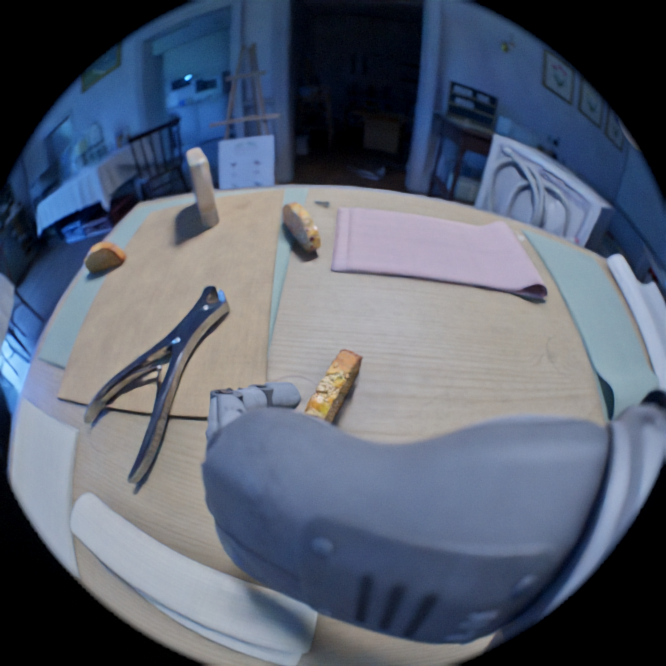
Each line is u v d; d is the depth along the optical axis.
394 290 0.311
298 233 0.347
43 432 0.160
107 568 0.093
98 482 0.155
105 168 1.303
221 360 0.245
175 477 0.178
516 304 0.307
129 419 0.203
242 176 1.672
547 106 1.056
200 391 0.224
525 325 0.286
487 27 0.589
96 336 0.254
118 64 0.721
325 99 2.614
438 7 0.566
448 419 0.219
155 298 0.292
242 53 0.982
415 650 0.074
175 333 0.239
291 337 0.268
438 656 0.060
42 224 1.453
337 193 0.461
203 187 0.325
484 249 0.370
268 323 0.272
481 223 0.432
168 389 0.207
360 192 0.468
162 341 0.233
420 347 0.264
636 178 0.822
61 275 1.541
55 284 1.470
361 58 2.810
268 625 0.083
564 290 0.329
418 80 3.037
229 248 0.348
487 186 1.038
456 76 1.194
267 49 1.138
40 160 1.187
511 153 0.783
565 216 0.701
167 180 2.234
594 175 1.363
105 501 0.145
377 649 0.082
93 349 0.242
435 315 0.290
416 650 0.074
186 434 0.203
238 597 0.098
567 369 0.246
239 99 1.518
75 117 1.022
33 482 0.109
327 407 0.180
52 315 0.279
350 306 0.294
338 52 2.729
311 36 2.379
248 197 0.445
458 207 0.463
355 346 0.264
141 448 0.170
